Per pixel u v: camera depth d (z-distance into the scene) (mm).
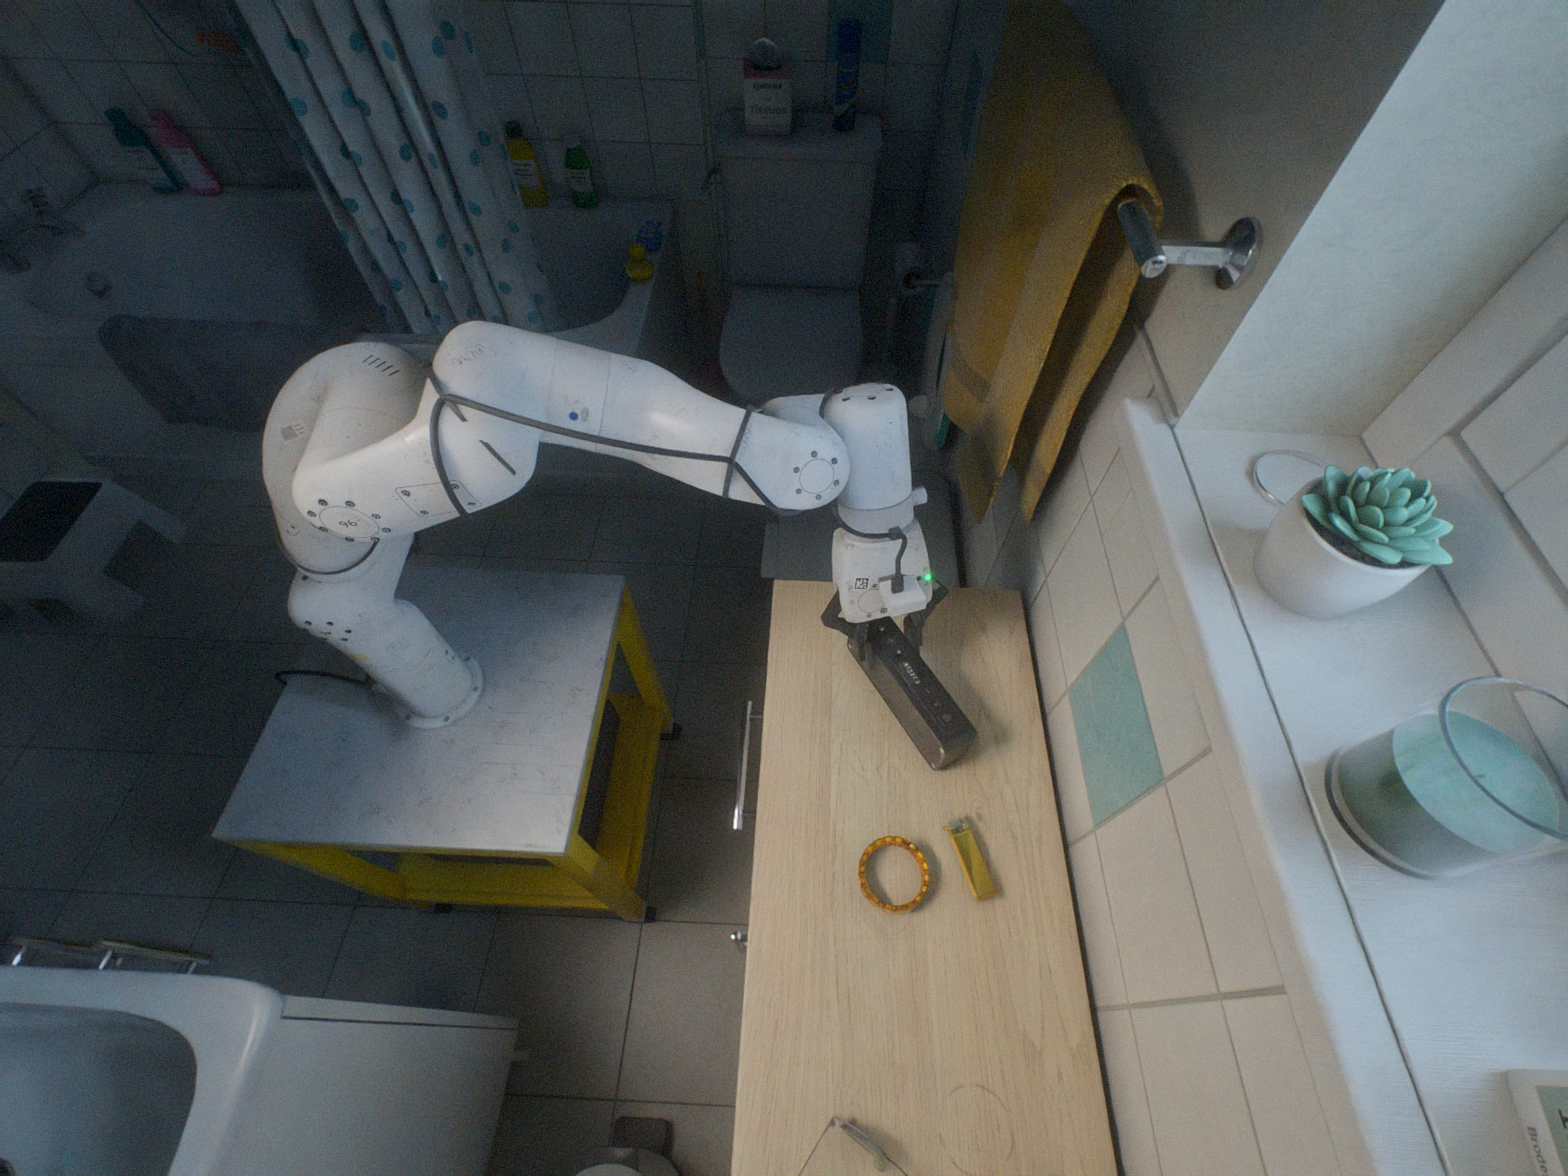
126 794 1578
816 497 582
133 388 1785
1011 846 730
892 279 2174
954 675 841
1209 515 518
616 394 545
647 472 1966
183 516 2029
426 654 881
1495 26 344
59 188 1916
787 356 1756
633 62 1716
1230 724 427
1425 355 503
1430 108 374
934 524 1271
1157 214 532
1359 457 554
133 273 1998
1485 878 377
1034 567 889
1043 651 843
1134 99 670
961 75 1504
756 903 696
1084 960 689
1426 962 354
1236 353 508
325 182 1452
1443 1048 333
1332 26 412
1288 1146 402
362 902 1459
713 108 1797
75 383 1779
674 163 1910
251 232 2050
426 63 1209
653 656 1792
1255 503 525
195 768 1613
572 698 1002
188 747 1641
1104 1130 599
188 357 1647
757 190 1776
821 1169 582
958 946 677
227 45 1687
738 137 1693
